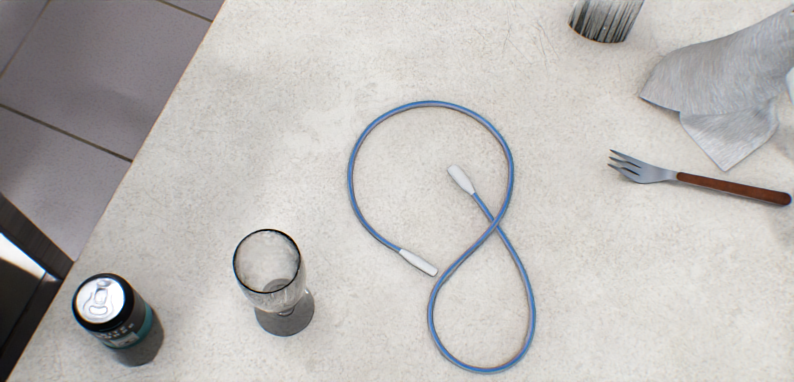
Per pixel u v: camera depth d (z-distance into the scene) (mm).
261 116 1126
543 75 1146
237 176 1102
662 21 1171
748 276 1070
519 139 1120
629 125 1127
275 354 1037
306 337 1044
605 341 1046
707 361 1040
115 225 1082
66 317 1048
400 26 1165
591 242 1081
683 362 1039
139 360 1033
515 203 1095
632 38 1163
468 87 1140
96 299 950
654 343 1046
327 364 1035
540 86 1141
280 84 1139
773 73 1002
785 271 1073
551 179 1105
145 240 1076
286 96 1134
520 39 1161
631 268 1072
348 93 1136
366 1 1176
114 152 1773
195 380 1028
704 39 1163
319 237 1080
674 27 1168
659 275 1070
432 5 1175
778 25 944
